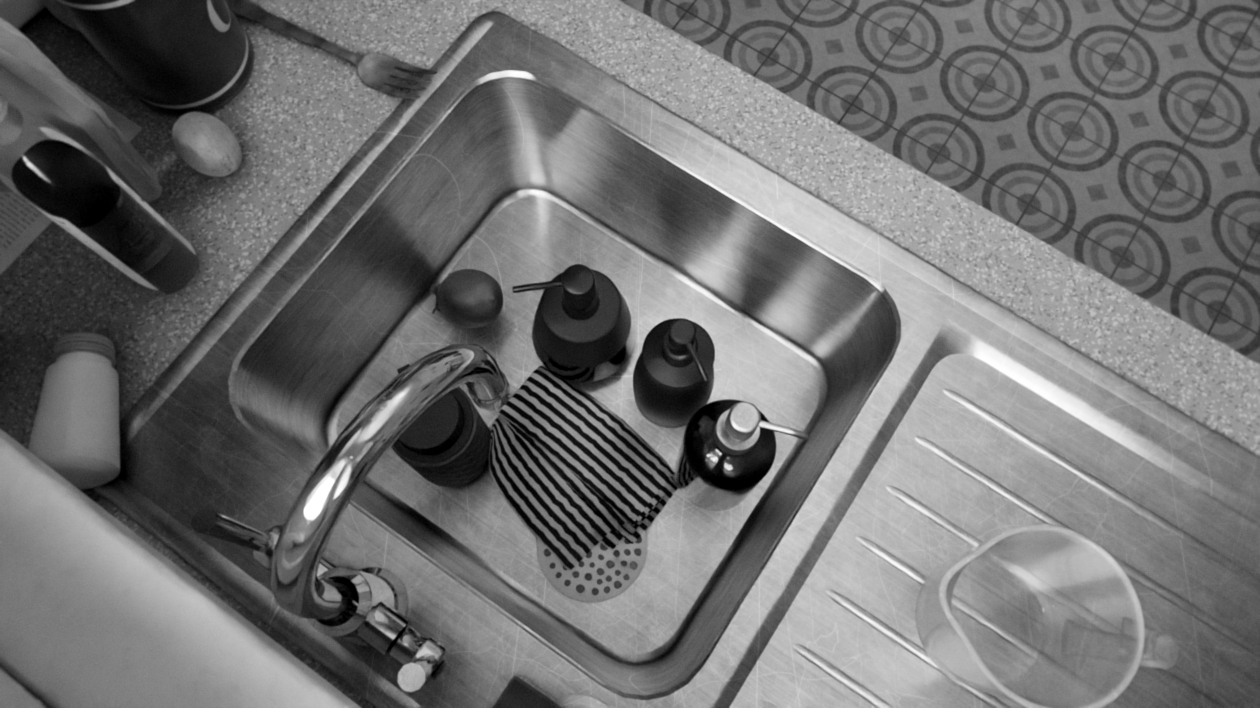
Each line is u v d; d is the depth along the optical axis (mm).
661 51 760
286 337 712
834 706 606
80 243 701
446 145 763
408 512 804
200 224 707
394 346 856
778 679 611
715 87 750
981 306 688
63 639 422
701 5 1859
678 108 743
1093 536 643
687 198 760
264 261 693
